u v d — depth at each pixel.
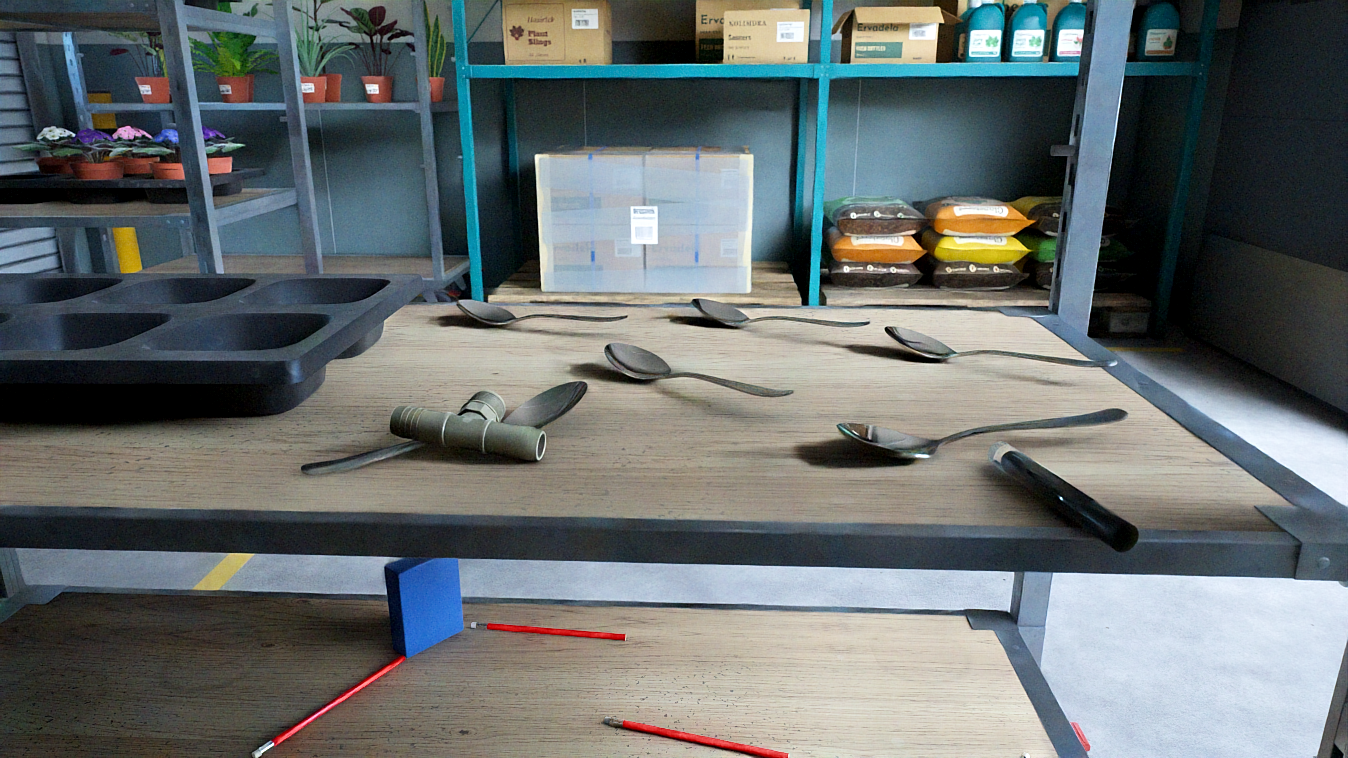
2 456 0.604
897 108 3.957
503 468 0.582
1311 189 2.672
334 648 1.056
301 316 0.755
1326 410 2.613
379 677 1.003
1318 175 2.642
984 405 0.697
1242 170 3.024
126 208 1.926
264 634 1.084
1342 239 2.537
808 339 0.886
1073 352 0.839
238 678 1.002
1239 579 1.707
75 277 0.907
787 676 1.003
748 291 3.490
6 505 0.530
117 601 1.155
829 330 0.919
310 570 1.749
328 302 0.901
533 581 1.707
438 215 3.454
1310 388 2.663
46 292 0.903
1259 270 2.920
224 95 3.450
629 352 0.794
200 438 0.634
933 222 3.499
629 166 3.379
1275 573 0.487
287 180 4.194
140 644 1.065
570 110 4.033
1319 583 1.693
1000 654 1.041
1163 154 3.703
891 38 3.169
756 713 0.943
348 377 0.770
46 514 0.518
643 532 0.500
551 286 3.525
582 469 0.580
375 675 0.996
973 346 0.860
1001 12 3.146
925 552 0.494
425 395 0.724
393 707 0.954
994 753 0.885
